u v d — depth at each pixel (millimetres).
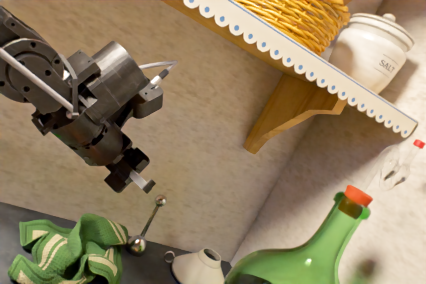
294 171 820
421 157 580
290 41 478
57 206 707
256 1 509
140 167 464
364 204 484
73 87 340
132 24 641
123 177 458
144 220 780
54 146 667
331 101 608
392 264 557
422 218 544
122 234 674
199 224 829
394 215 583
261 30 460
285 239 765
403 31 585
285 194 817
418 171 576
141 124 707
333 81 520
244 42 593
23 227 622
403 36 587
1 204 658
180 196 788
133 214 766
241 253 872
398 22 727
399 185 594
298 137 836
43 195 691
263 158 824
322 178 742
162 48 671
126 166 451
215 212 831
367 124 696
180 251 819
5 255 550
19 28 304
